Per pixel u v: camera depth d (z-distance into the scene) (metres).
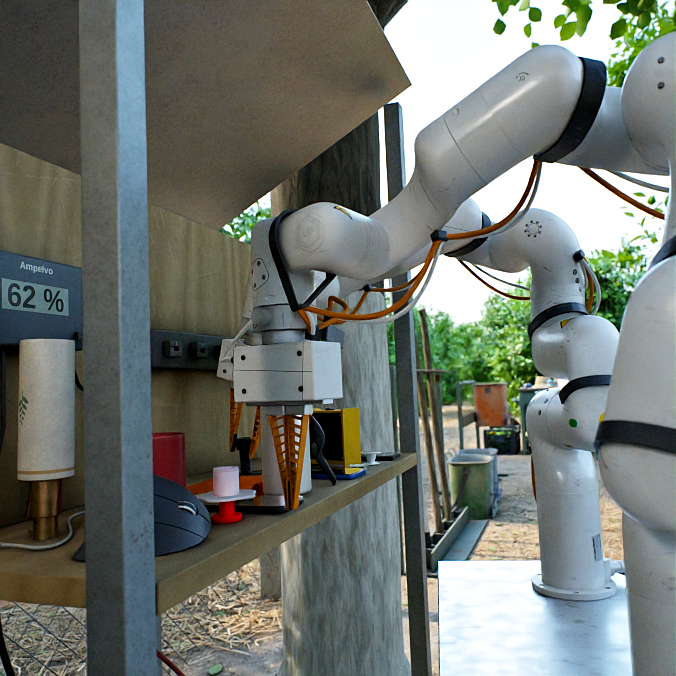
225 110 1.176
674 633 0.486
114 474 0.463
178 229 1.105
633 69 0.513
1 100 0.907
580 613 0.890
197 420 1.121
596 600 0.938
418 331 15.568
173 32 0.953
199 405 1.130
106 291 0.475
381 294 1.767
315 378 0.692
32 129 0.984
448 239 0.709
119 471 0.461
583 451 1.004
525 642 0.800
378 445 1.687
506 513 4.136
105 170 0.481
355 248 0.683
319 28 1.107
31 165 0.804
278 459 0.740
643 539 0.517
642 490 0.438
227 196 1.452
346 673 1.592
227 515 0.700
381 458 1.198
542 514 0.995
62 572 0.531
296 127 1.343
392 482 1.736
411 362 1.332
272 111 1.251
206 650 2.177
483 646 0.794
